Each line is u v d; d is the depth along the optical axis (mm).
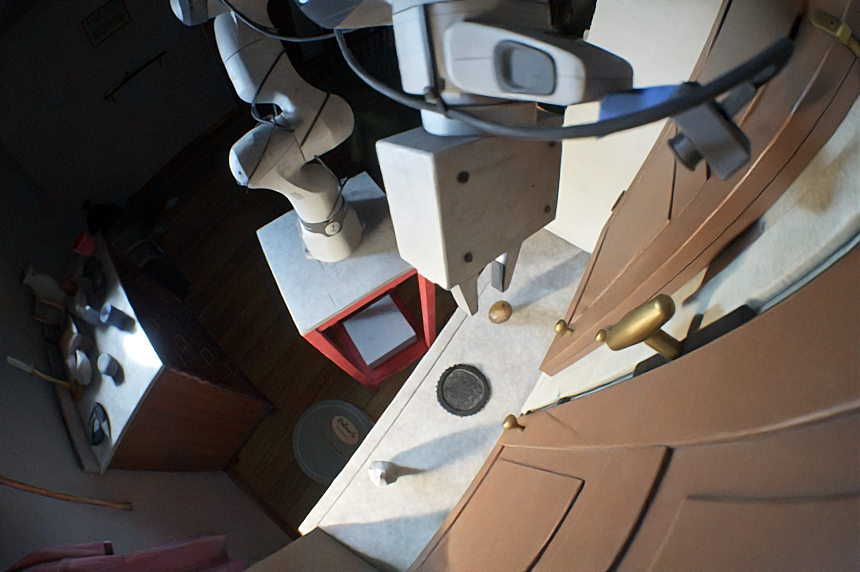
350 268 772
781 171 99
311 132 482
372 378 1439
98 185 1801
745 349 83
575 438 212
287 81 422
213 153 2538
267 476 1341
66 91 1007
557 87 98
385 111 1717
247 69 377
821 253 64
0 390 268
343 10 138
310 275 766
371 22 164
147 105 1879
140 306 915
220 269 1905
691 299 179
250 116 2798
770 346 69
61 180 1378
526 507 211
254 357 1632
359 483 576
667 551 64
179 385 803
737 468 61
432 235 175
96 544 274
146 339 718
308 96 454
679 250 199
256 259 1931
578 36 2224
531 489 229
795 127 75
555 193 223
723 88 52
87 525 325
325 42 3128
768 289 99
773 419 53
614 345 187
